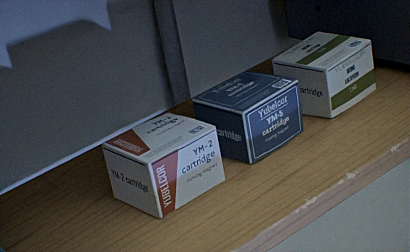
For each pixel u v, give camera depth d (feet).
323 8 3.062
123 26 2.914
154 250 2.265
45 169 2.848
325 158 2.528
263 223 2.290
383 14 2.871
